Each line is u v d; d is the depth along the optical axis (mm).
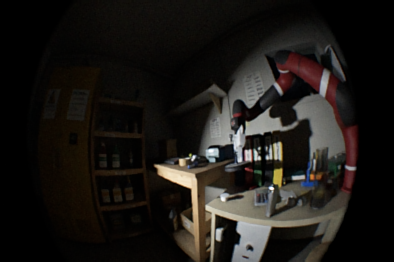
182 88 1723
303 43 267
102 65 935
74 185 377
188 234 731
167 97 1851
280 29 432
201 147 1330
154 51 1247
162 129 1711
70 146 407
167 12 676
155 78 1687
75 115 465
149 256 555
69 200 271
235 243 399
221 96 1082
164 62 1531
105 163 772
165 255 616
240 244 373
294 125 521
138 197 1034
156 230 1010
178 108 1359
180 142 1691
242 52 870
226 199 453
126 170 895
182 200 1496
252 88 826
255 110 570
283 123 605
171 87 1942
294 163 504
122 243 592
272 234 503
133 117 1358
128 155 1246
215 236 425
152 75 1642
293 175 374
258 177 528
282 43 478
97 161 840
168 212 1023
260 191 417
